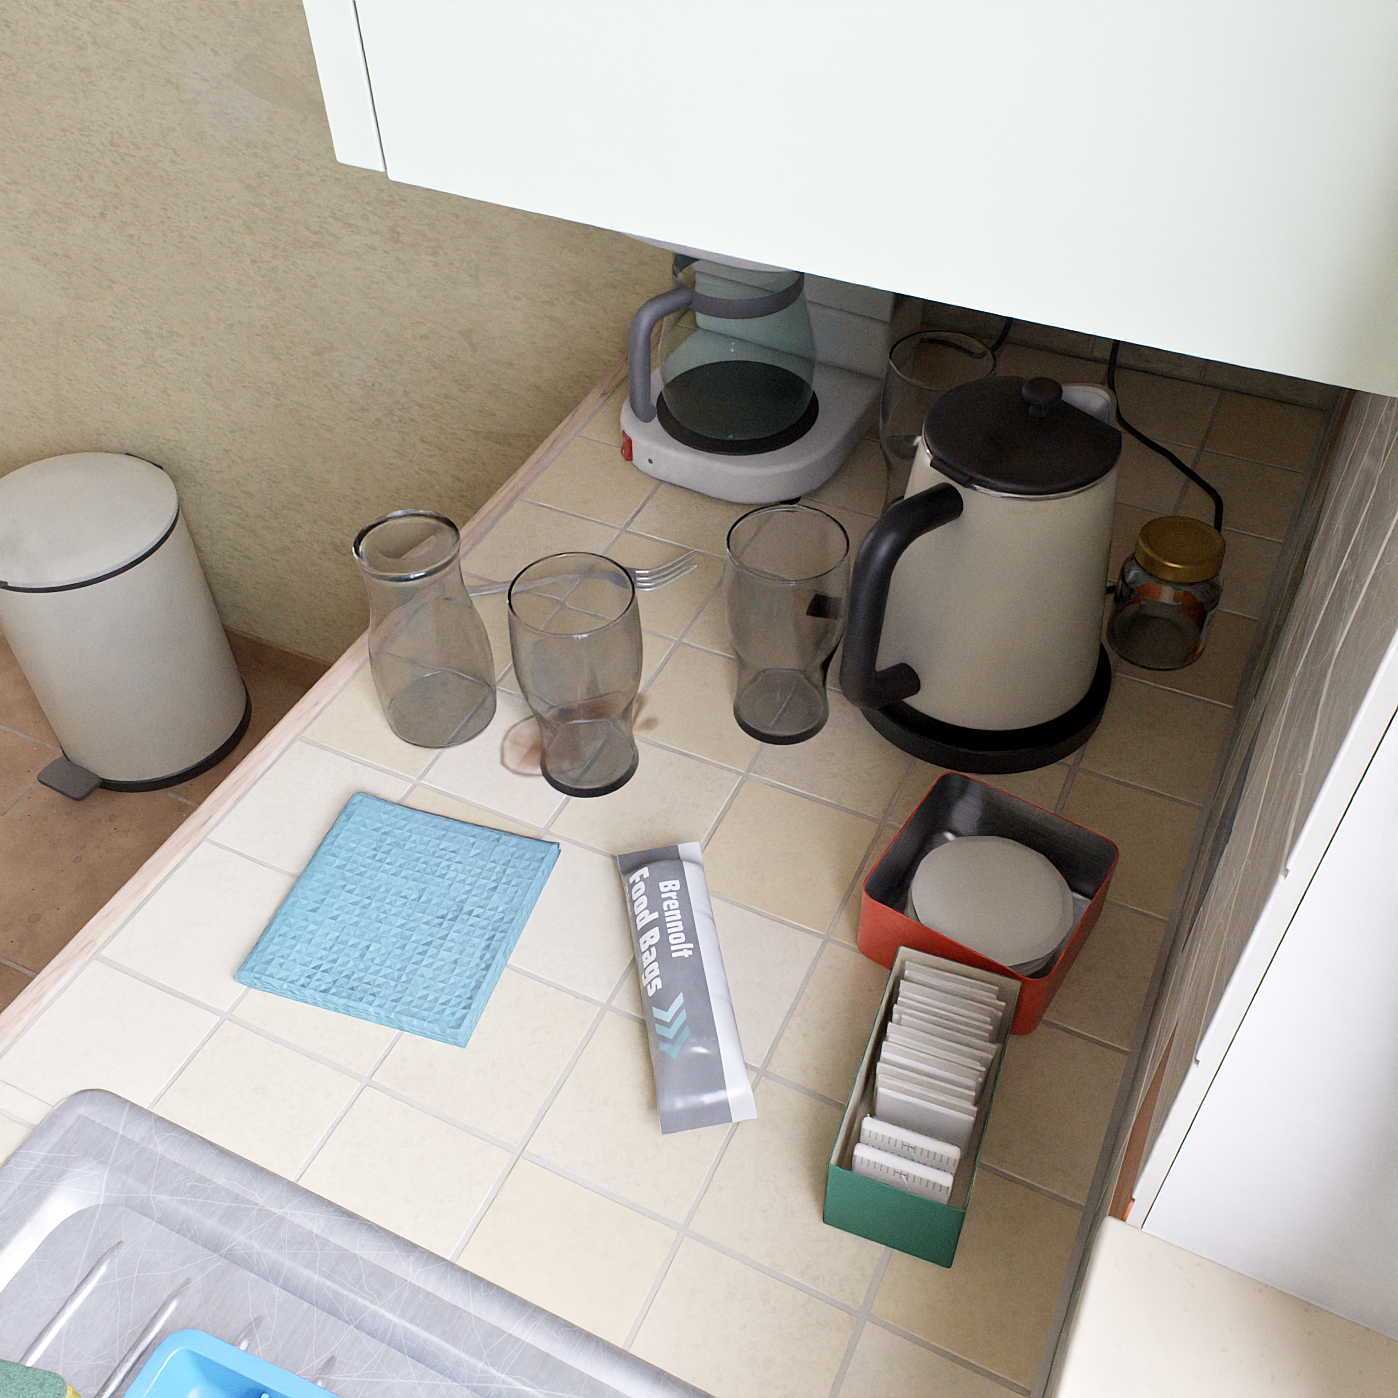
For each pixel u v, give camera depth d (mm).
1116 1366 495
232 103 1553
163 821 2109
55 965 848
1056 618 870
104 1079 794
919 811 847
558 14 362
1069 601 866
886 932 805
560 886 881
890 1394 669
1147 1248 523
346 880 873
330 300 1688
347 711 993
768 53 344
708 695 998
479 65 383
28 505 1907
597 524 1137
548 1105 777
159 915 872
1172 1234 524
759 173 366
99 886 2026
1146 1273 517
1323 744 383
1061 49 314
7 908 2002
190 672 2060
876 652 863
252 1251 722
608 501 1158
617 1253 718
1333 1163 453
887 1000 773
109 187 1730
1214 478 1163
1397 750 336
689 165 374
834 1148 685
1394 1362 495
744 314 1056
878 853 895
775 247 379
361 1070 794
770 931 855
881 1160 686
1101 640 1030
